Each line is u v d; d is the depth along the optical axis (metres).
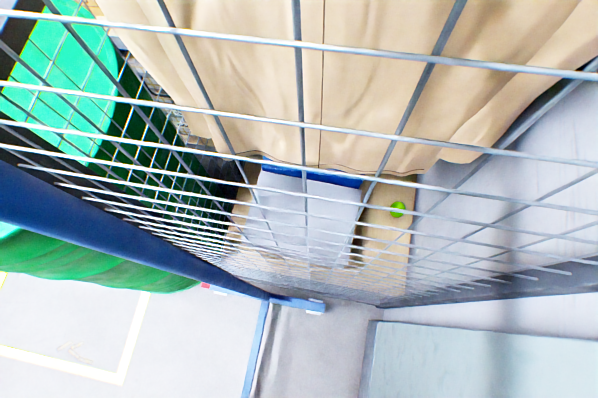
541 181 0.451
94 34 0.623
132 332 1.330
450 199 0.784
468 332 0.465
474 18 0.290
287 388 1.235
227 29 0.348
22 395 1.293
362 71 0.366
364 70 0.364
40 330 1.360
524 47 0.299
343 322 1.286
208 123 0.536
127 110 0.615
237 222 1.113
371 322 1.198
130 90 0.638
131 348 1.313
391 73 0.358
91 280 0.880
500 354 0.380
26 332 1.361
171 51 0.397
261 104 0.479
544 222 0.429
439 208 0.851
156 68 0.441
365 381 1.116
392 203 1.054
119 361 1.304
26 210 0.176
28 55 0.620
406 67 0.337
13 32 0.321
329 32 0.321
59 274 0.758
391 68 0.351
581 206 0.371
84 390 1.283
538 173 0.461
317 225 0.965
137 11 0.358
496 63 0.105
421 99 0.396
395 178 1.118
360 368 1.236
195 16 0.337
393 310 1.139
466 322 0.593
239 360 1.274
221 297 1.346
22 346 1.347
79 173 0.337
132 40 0.400
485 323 0.529
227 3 0.317
